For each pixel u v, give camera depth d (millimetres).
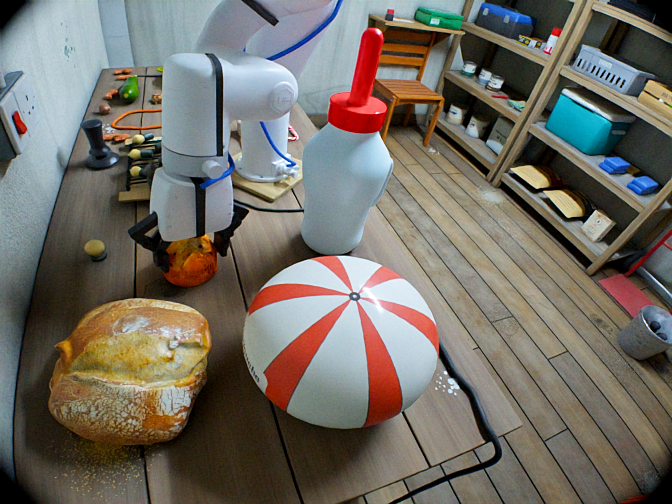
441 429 436
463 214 2277
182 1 1924
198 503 338
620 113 1790
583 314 1777
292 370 324
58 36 704
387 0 2313
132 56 2039
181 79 327
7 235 444
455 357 518
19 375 396
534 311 1745
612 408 1386
